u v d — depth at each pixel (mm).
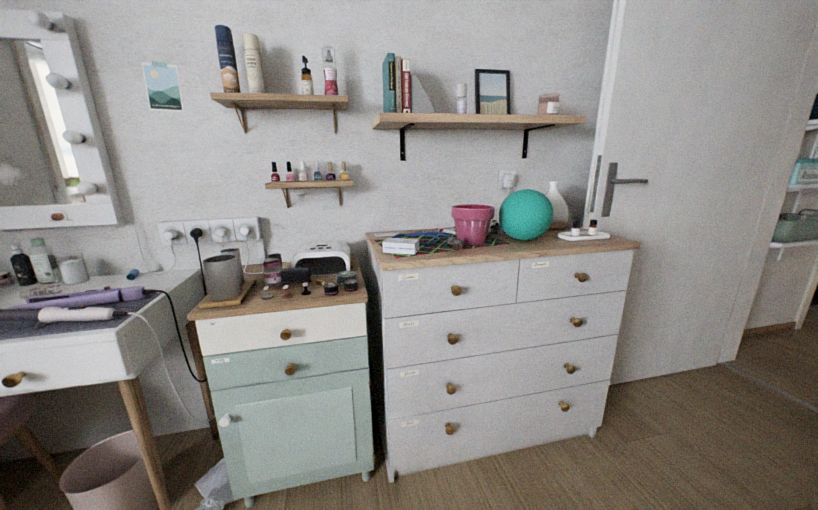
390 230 1314
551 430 1187
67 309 739
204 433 1337
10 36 886
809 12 1253
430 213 1332
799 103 1384
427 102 1070
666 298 1493
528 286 995
